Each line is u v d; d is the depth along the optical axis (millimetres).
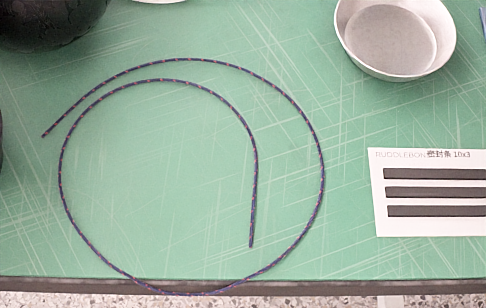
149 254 646
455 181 695
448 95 739
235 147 698
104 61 732
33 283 634
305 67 743
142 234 654
